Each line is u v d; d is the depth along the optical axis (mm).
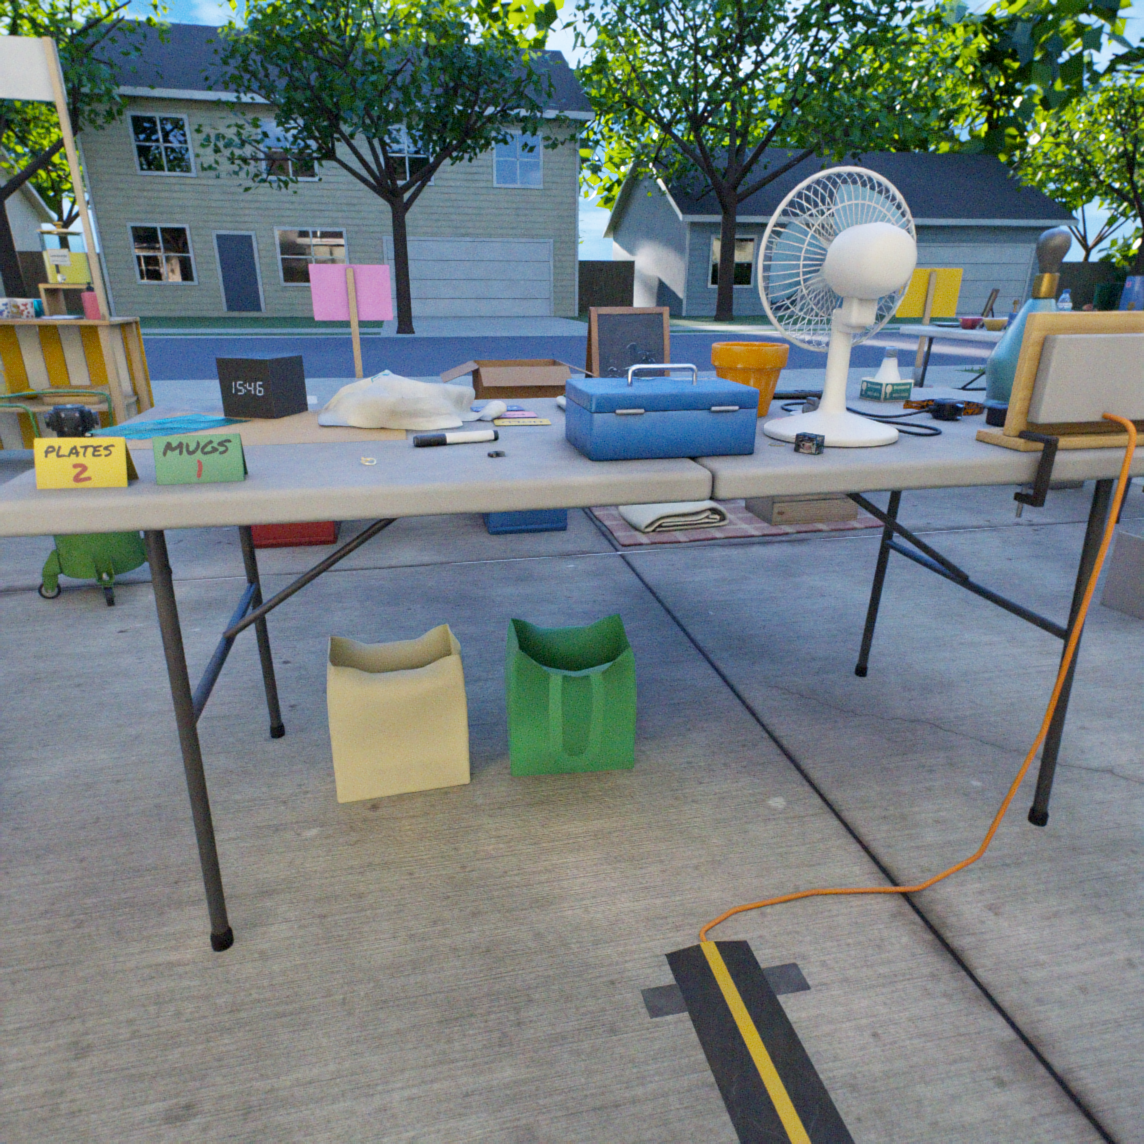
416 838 1448
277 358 1399
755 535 3177
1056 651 2202
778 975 1166
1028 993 1144
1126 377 1150
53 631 2301
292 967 1178
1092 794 1587
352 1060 1039
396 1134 951
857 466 1085
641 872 1367
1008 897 1320
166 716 1854
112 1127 961
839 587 2657
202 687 1190
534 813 1517
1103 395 1152
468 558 2923
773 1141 938
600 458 1089
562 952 1204
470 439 1208
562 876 1357
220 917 1193
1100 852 1427
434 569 2809
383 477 996
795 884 1342
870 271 1088
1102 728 1823
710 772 1647
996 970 1181
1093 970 1184
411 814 1513
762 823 1493
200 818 1138
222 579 2706
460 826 1480
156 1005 1118
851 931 1247
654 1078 1017
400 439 1237
